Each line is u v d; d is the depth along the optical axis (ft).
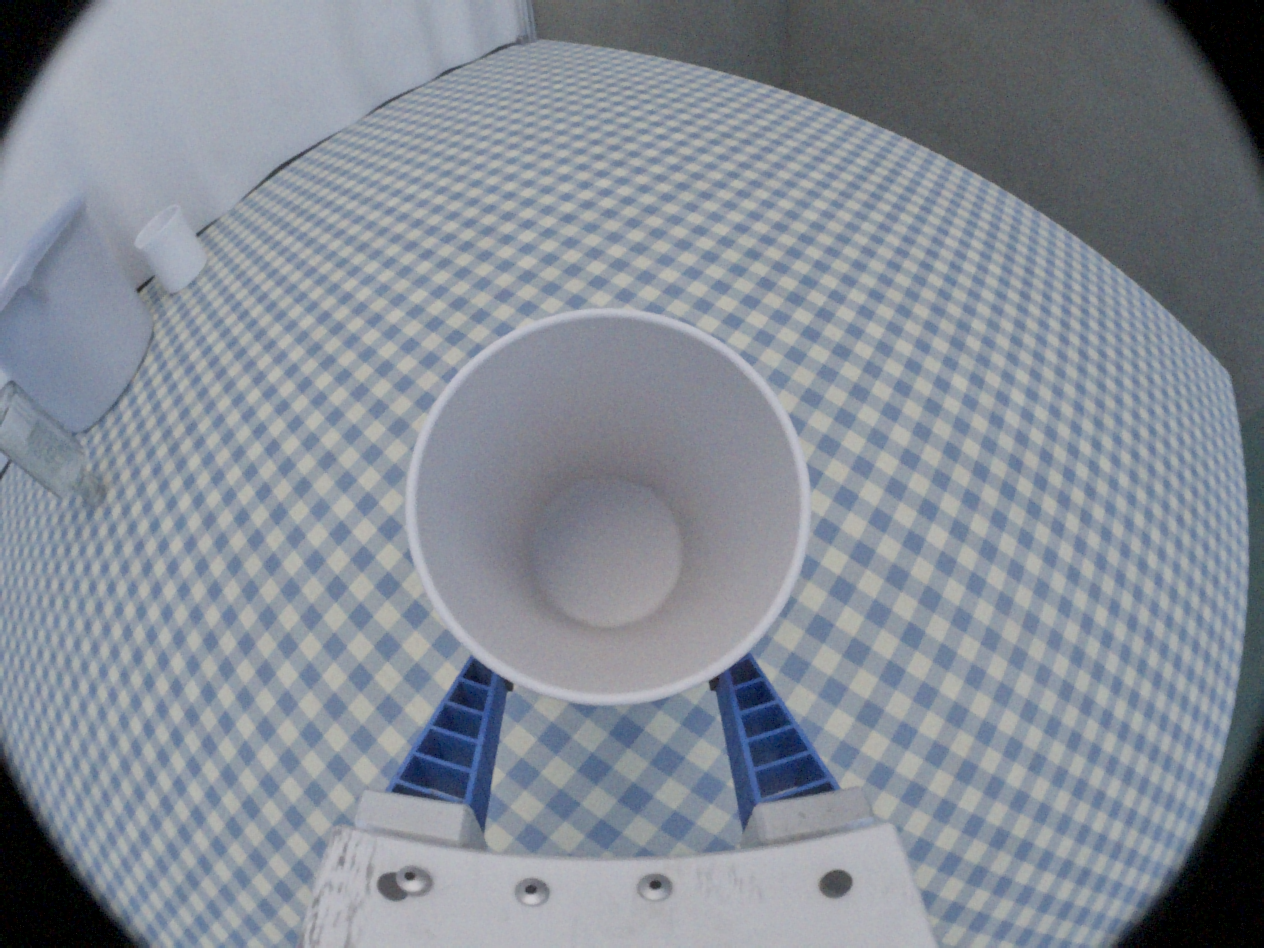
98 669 0.809
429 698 0.860
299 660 0.884
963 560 0.950
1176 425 1.087
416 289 1.388
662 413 0.538
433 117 2.019
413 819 0.290
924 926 0.173
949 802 0.704
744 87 2.062
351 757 0.792
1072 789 0.654
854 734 0.801
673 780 0.783
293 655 0.889
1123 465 1.031
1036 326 1.283
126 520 1.040
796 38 5.152
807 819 0.298
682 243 1.435
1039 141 4.042
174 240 1.386
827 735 0.805
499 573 0.534
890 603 0.920
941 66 4.240
